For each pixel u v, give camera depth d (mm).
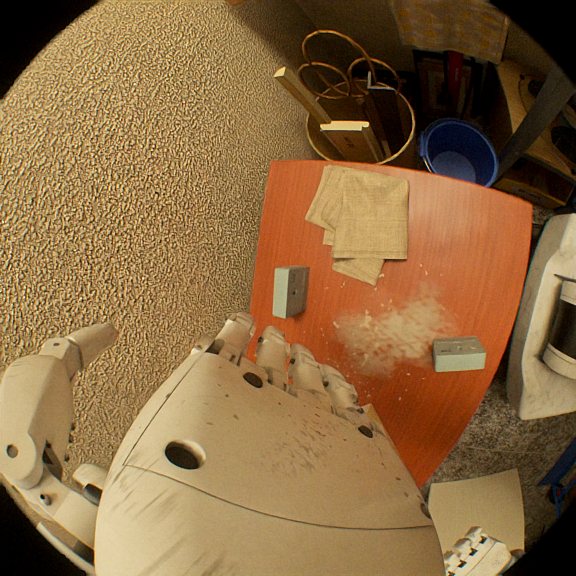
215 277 412
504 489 499
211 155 324
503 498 449
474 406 246
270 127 420
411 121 428
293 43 362
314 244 328
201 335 411
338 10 297
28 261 130
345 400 101
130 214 241
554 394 295
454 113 505
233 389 52
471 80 284
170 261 318
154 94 195
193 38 183
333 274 322
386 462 51
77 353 60
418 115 675
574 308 239
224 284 437
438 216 248
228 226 408
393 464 52
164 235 297
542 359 358
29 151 88
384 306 296
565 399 268
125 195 226
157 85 191
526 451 557
